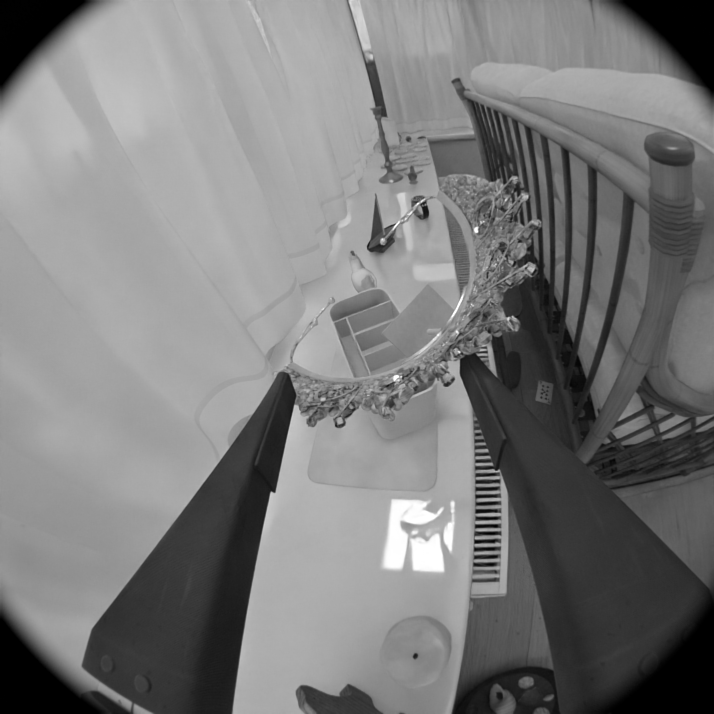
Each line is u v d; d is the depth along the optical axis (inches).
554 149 15.09
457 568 11.42
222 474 3.01
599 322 21.42
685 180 3.49
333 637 10.29
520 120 14.93
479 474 18.87
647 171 6.25
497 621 20.58
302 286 28.78
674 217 4.35
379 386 4.86
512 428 2.89
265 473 3.27
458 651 8.66
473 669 17.59
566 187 12.87
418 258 27.33
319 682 8.64
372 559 12.69
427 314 6.83
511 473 2.69
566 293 18.49
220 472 3.04
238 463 3.14
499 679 15.76
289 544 13.98
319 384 5.80
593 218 11.00
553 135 11.03
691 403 9.96
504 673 15.43
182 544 2.24
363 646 9.76
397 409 3.87
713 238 4.52
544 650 16.50
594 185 9.73
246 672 9.15
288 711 7.46
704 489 18.53
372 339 17.60
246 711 7.37
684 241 4.60
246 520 2.67
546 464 2.39
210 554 2.16
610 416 12.16
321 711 5.64
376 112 34.68
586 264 13.21
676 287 5.75
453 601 10.40
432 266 26.06
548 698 11.82
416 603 10.77
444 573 11.43
